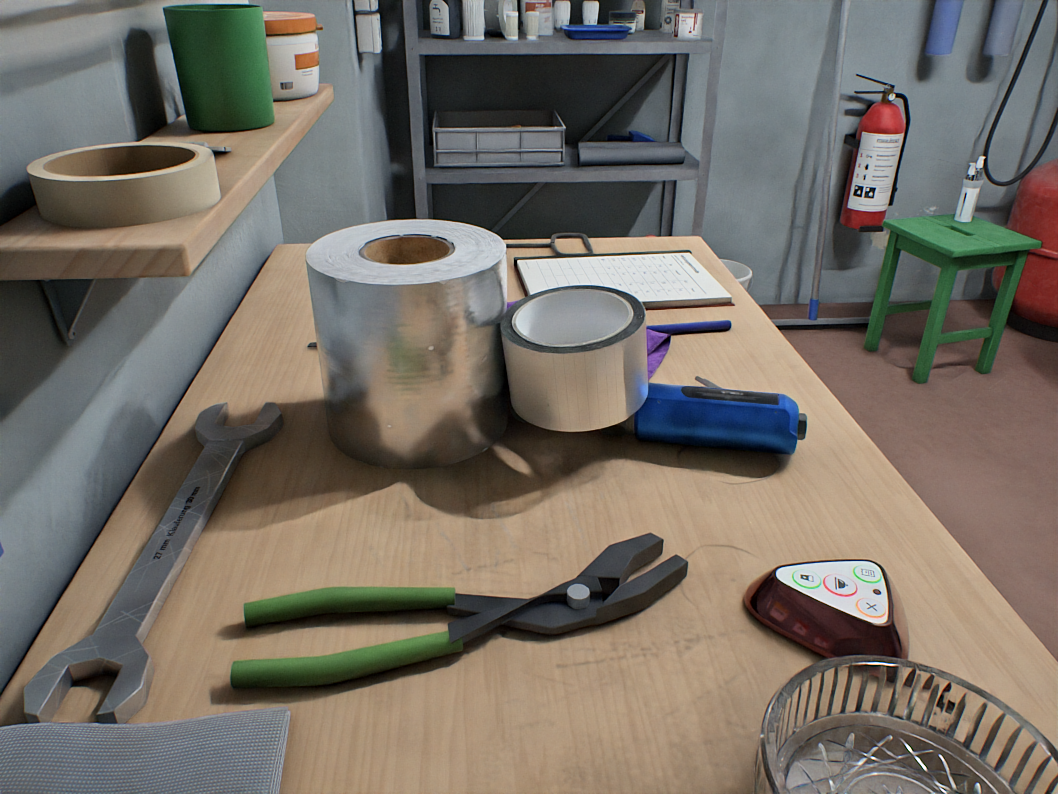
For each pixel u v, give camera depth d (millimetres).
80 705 402
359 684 414
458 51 2266
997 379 2614
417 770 371
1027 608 1704
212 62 628
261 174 569
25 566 459
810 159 2903
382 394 556
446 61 2658
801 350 2797
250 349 759
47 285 484
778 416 577
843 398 2499
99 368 558
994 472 2148
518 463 593
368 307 526
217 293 825
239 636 443
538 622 442
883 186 2800
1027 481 2112
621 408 563
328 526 527
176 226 436
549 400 556
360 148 2040
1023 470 2156
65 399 510
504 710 401
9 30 459
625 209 2944
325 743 383
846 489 566
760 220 2998
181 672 421
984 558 1843
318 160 2044
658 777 368
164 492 559
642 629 449
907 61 2765
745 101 2789
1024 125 2901
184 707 401
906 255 3110
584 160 2485
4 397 444
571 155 2643
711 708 402
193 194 453
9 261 407
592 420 560
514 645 438
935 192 2997
